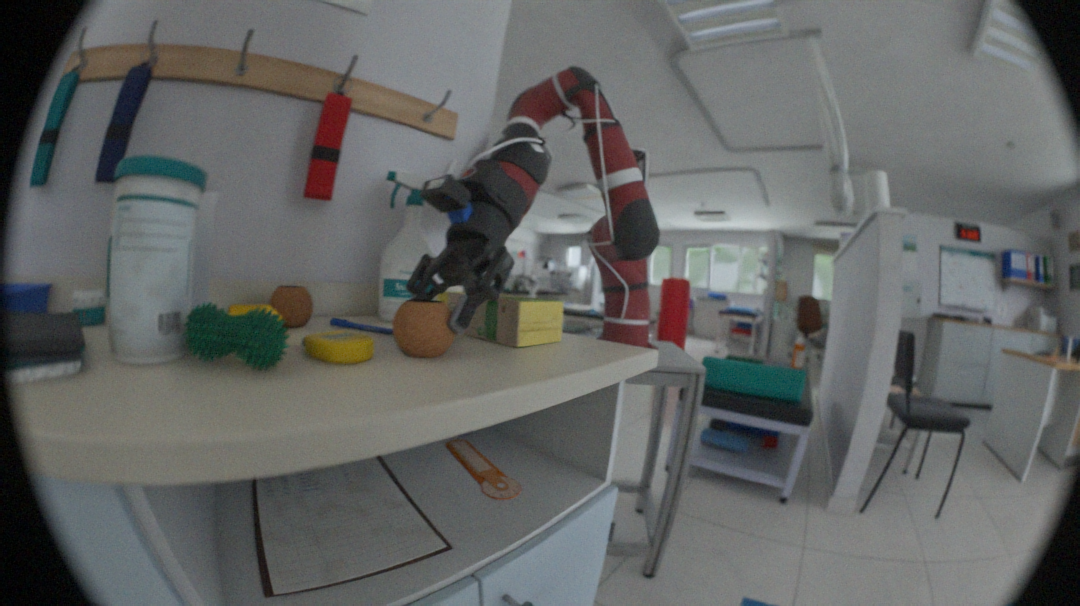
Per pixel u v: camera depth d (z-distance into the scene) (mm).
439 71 655
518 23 1598
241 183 391
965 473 710
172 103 241
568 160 4046
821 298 6220
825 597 525
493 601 292
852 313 1415
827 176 3011
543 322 458
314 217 509
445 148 705
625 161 702
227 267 392
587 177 4674
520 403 266
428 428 202
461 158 742
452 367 304
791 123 2202
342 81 458
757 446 1480
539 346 448
